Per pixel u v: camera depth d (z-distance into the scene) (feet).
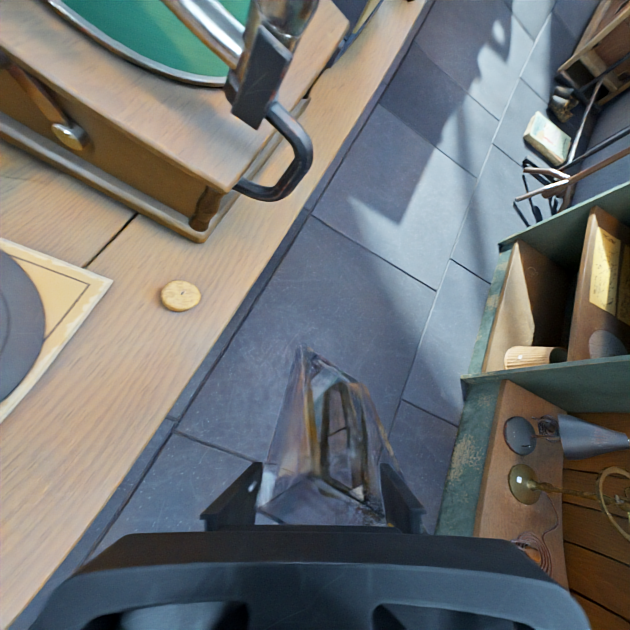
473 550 0.315
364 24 2.203
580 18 9.637
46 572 1.092
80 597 0.288
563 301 6.391
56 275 1.211
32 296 1.155
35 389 1.166
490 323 5.681
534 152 7.957
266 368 4.142
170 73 1.133
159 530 3.329
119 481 1.192
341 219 5.228
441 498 4.662
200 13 0.932
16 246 1.191
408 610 0.319
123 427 1.233
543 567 4.228
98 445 1.193
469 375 5.237
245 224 1.639
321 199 5.169
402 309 5.260
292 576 0.285
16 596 1.071
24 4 1.054
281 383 4.170
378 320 5.019
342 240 5.133
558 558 4.367
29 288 1.158
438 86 7.083
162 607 0.324
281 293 4.489
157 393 1.302
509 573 0.285
